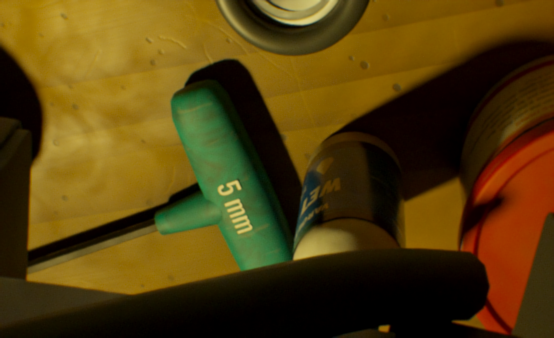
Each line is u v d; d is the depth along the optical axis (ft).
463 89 1.282
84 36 1.302
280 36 1.120
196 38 1.287
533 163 1.056
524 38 1.242
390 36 1.259
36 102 1.355
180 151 1.367
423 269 0.278
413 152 1.331
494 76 1.269
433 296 0.280
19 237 0.494
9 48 1.322
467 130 1.272
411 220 1.379
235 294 0.234
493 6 1.227
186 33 1.286
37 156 1.394
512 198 1.077
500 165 1.058
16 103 1.359
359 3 1.091
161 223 1.368
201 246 1.435
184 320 0.223
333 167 1.230
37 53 1.321
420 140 1.321
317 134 1.333
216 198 1.326
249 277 0.242
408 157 1.335
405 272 0.273
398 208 1.195
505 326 1.152
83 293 0.283
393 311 0.269
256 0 1.120
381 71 1.282
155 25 1.285
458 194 1.353
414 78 1.282
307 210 1.176
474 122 1.251
